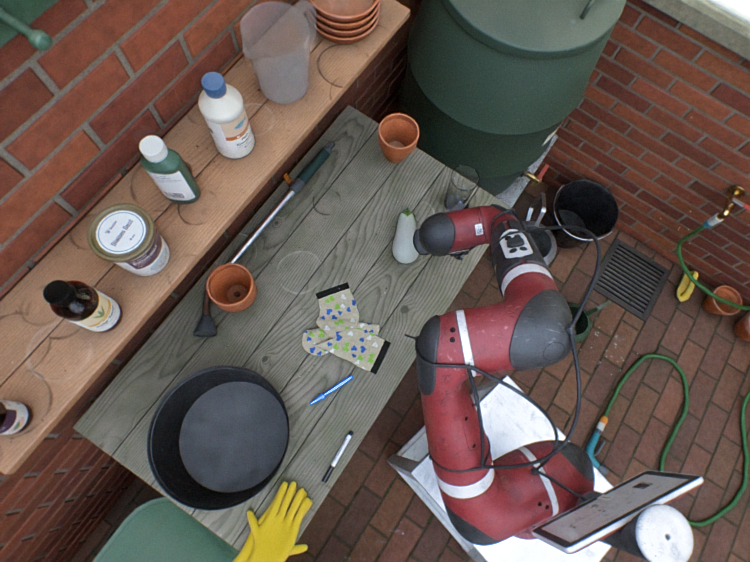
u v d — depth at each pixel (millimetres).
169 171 801
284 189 1484
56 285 701
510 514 936
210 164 941
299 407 1304
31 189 763
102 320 784
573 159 2307
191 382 1181
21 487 1255
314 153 1529
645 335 2370
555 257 2450
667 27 1596
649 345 2357
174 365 1307
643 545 729
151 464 1090
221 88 794
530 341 730
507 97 1367
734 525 2154
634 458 2198
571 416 2226
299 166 1511
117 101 810
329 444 1284
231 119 838
